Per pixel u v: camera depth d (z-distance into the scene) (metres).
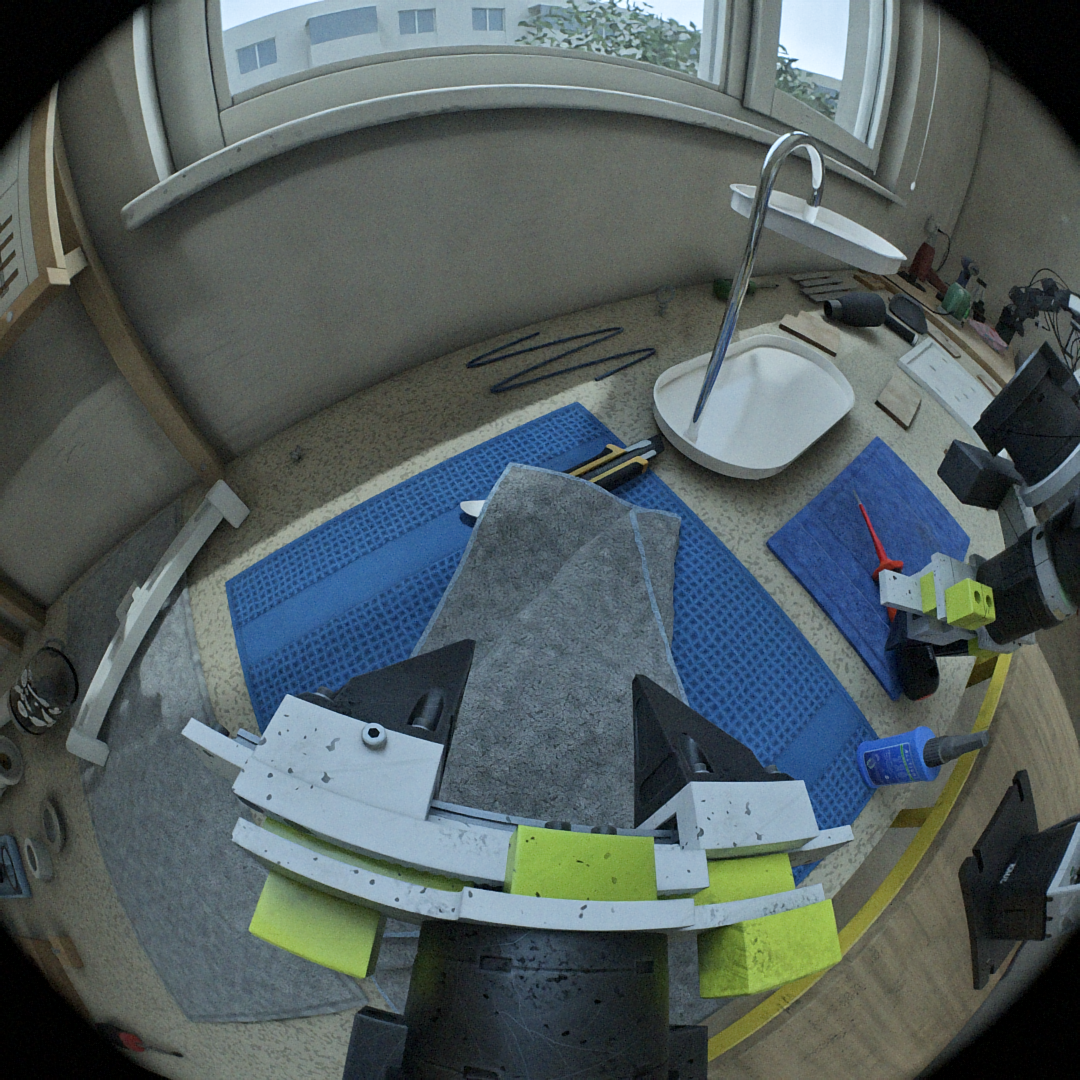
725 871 0.075
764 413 0.362
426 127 0.225
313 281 0.291
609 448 0.328
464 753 0.190
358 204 0.257
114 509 0.287
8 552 0.177
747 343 0.419
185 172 0.121
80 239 0.093
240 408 0.334
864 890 0.594
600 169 0.338
